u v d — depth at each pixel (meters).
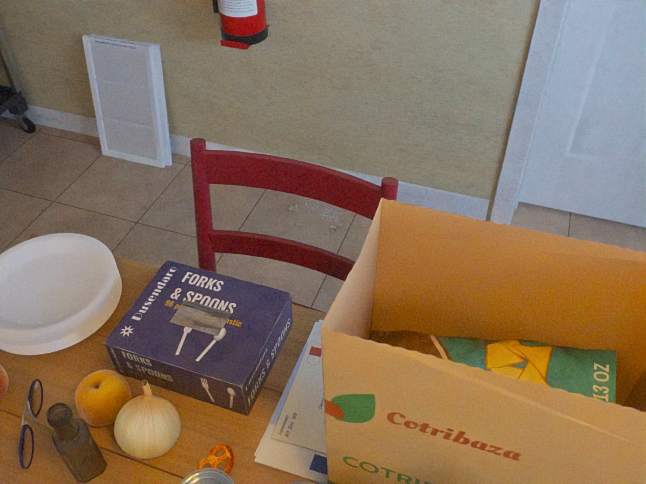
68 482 0.783
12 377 0.899
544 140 2.112
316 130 2.267
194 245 2.187
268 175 0.998
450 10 1.804
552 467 0.531
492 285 0.649
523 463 0.542
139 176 2.480
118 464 0.800
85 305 0.925
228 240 1.088
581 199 2.215
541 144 2.126
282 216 2.291
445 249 0.638
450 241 0.628
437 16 1.829
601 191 2.165
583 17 1.805
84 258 1.014
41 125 2.762
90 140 2.670
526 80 1.849
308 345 0.926
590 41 1.843
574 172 2.153
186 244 2.191
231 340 0.849
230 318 0.878
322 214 2.296
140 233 2.236
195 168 1.010
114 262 0.987
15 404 0.866
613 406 0.452
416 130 2.118
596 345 0.655
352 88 2.096
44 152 2.611
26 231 2.254
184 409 0.857
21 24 2.422
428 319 0.718
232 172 1.010
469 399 0.504
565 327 0.653
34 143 2.661
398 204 0.620
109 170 2.512
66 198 2.387
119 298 0.986
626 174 2.089
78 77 2.506
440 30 1.855
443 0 1.792
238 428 0.835
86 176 2.486
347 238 2.200
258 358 0.833
